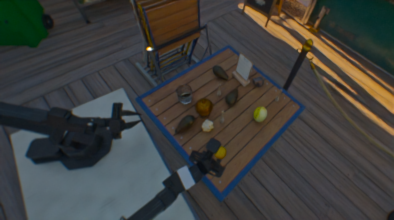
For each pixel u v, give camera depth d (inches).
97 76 76.65
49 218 29.70
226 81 49.01
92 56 81.76
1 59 74.56
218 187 35.02
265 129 43.02
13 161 56.44
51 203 30.75
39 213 29.86
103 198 32.13
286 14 122.40
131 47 87.78
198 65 50.65
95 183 33.14
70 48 82.39
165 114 41.48
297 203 61.47
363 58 108.85
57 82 72.63
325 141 75.50
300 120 79.24
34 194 31.07
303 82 91.46
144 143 38.10
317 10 112.91
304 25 118.47
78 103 69.25
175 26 58.24
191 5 57.96
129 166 35.40
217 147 29.60
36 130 29.06
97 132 30.02
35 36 79.48
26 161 33.45
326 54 105.81
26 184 31.64
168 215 32.14
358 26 101.88
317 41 111.28
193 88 46.32
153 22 52.04
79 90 72.13
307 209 60.93
